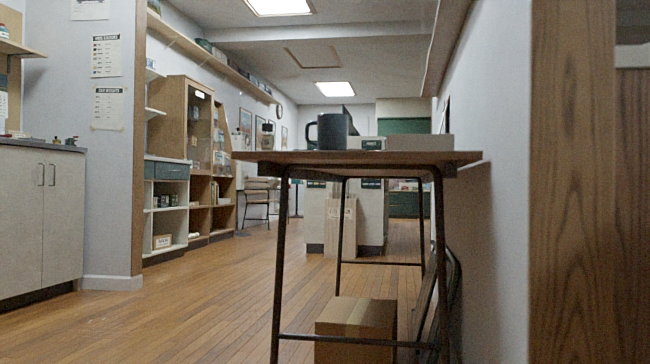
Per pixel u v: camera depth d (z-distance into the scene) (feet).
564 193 2.216
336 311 5.651
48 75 9.936
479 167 3.893
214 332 6.932
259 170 3.898
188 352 6.091
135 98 9.580
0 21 9.332
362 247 14.989
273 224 26.532
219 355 5.998
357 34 17.964
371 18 17.563
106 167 9.683
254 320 7.576
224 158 19.013
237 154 3.726
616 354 2.365
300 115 36.110
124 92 9.642
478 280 3.883
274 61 23.801
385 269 12.441
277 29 18.486
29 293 8.416
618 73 2.384
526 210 2.400
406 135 3.761
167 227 14.479
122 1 9.681
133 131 9.567
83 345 6.304
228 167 19.406
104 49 9.723
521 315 2.478
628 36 19.239
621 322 2.364
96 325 7.201
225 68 20.054
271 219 28.967
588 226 2.197
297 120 35.946
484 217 3.630
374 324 5.151
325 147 3.696
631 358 2.354
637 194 2.361
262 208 27.215
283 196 4.361
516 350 2.578
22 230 8.008
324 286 10.225
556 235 2.219
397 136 3.772
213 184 17.671
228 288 9.905
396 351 5.991
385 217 18.926
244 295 9.292
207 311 8.080
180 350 6.161
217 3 16.304
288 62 23.959
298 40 18.558
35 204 8.285
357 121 35.383
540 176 2.235
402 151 3.516
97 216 9.699
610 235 2.181
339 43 18.879
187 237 14.369
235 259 13.801
